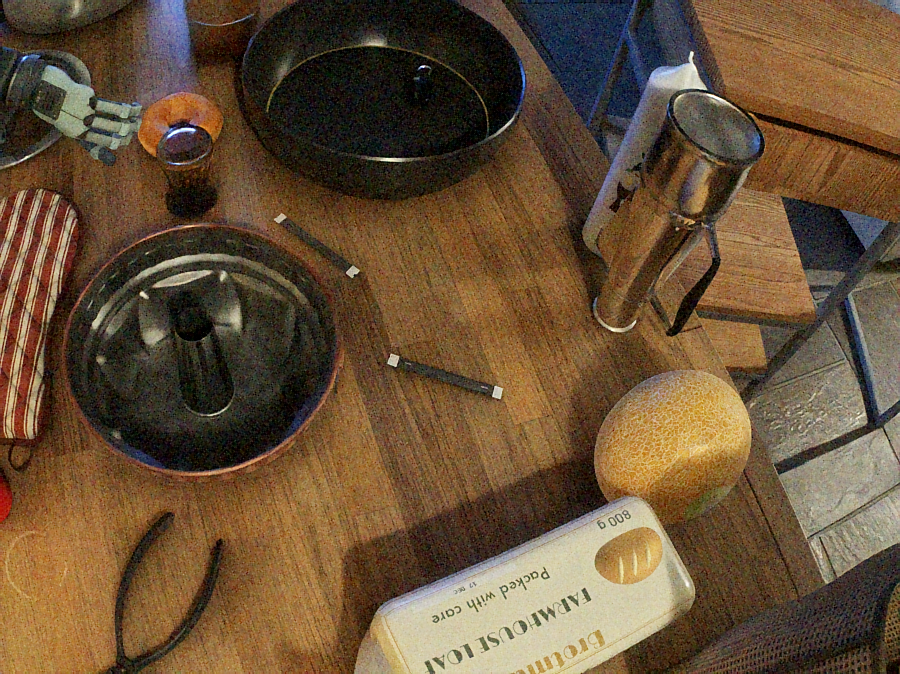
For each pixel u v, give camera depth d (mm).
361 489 660
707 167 563
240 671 554
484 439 706
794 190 1126
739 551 681
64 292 694
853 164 1061
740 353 1641
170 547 599
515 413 725
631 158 727
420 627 493
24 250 697
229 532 617
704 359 796
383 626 496
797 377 1962
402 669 482
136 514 608
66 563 570
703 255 1476
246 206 804
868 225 2173
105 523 597
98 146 721
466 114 927
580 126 961
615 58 1495
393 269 790
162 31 948
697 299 667
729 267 1473
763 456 743
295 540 625
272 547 618
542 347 770
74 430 636
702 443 582
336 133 874
